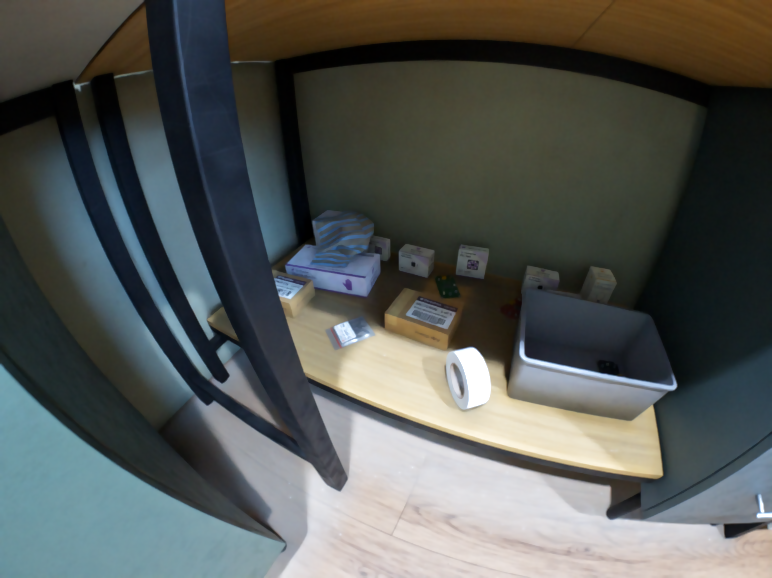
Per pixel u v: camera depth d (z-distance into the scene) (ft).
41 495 0.215
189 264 2.248
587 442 1.302
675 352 1.344
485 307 2.369
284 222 3.302
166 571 0.450
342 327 2.183
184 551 0.526
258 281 0.753
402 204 2.972
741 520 0.605
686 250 1.430
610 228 2.139
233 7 0.794
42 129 0.917
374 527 1.581
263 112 2.560
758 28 0.251
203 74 0.444
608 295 2.064
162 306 2.054
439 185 2.689
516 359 1.606
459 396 1.583
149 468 0.559
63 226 1.206
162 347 1.858
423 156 2.601
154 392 2.033
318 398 2.527
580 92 1.721
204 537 0.607
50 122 0.949
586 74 1.624
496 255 2.807
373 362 1.941
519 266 2.752
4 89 0.482
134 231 1.714
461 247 2.629
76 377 0.607
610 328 1.735
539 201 2.341
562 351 1.898
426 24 1.359
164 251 1.815
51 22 0.331
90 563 0.257
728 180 0.986
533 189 2.312
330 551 1.424
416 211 2.945
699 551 0.822
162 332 1.837
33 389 0.260
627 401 1.264
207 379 2.621
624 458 1.159
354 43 1.933
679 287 1.460
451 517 1.614
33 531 0.172
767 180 0.666
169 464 0.879
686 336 1.266
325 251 2.702
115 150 1.293
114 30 0.598
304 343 2.091
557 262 2.543
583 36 1.093
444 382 1.781
